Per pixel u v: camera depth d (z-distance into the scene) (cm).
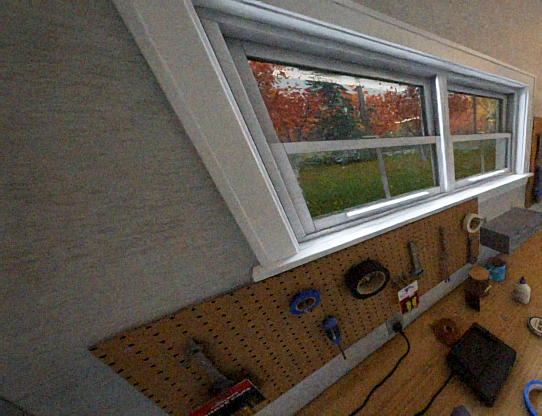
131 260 30.0
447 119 73.4
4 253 23.7
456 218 79.5
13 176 23.1
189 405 36.4
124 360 30.2
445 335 68.9
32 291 25.3
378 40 46.6
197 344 34.6
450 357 60.3
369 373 60.9
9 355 25.2
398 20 47.4
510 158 116.0
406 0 49.6
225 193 33.8
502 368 56.4
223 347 37.9
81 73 24.5
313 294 44.6
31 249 24.7
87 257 27.4
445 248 75.2
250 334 40.5
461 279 96.6
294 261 41.1
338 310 52.8
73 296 27.4
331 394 56.3
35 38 22.4
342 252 50.0
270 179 42.4
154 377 32.7
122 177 28.0
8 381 25.5
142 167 28.9
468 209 83.9
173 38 27.6
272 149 42.7
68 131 24.7
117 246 28.9
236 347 39.3
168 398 34.3
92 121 25.6
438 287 85.0
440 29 58.2
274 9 34.2
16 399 26.2
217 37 33.6
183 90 29.0
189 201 32.6
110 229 28.2
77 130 25.1
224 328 37.4
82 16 23.8
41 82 23.1
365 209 58.9
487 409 50.8
